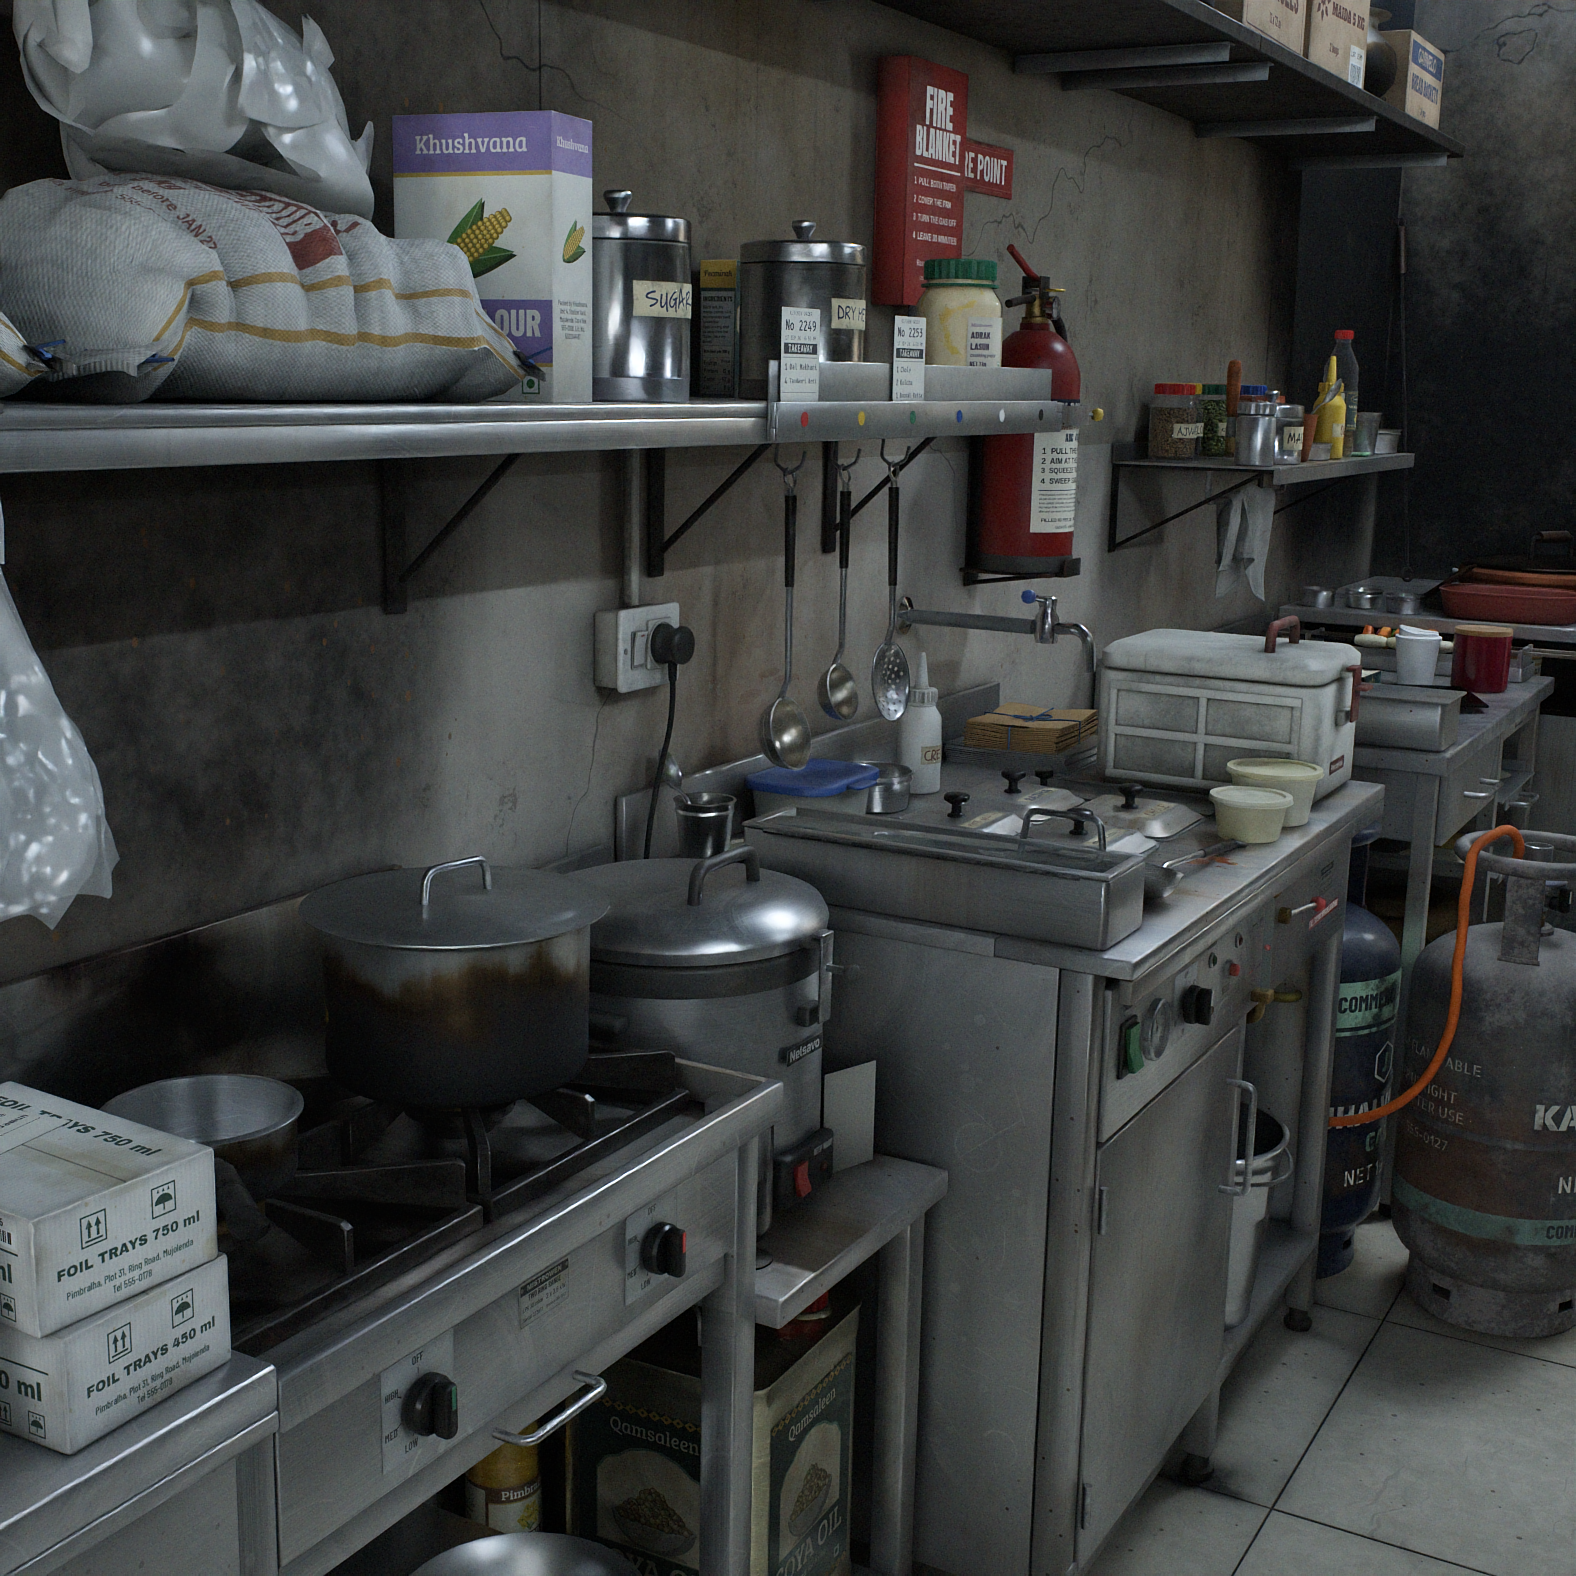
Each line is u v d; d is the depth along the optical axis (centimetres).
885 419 198.6
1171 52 276.4
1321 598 436.7
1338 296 457.6
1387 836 330.6
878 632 271.9
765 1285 176.8
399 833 188.5
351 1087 156.9
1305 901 261.8
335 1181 142.8
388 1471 131.6
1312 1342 293.5
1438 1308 301.9
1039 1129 200.2
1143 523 360.3
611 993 180.6
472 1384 138.8
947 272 231.6
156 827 161.7
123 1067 159.6
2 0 139.9
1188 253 364.0
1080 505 332.0
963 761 289.9
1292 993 288.7
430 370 145.5
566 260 160.5
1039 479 282.0
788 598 220.8
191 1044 165.9
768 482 241.1
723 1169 166.8
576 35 197.6
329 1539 128.4
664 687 226.2
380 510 180.7
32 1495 103.2
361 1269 135.5
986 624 270.5
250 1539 120.5
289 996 175.6
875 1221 190.7
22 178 143.1
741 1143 164.0
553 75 195.1
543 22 192.8
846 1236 187.2
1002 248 292.4
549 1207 150.4
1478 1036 287.3
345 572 177.7
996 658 308.7
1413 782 326.9
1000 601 307.4
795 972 185.2
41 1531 102.8
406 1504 135.1
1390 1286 312.3
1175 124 349.9
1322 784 264.1
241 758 169.2
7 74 141.0
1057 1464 205.6
